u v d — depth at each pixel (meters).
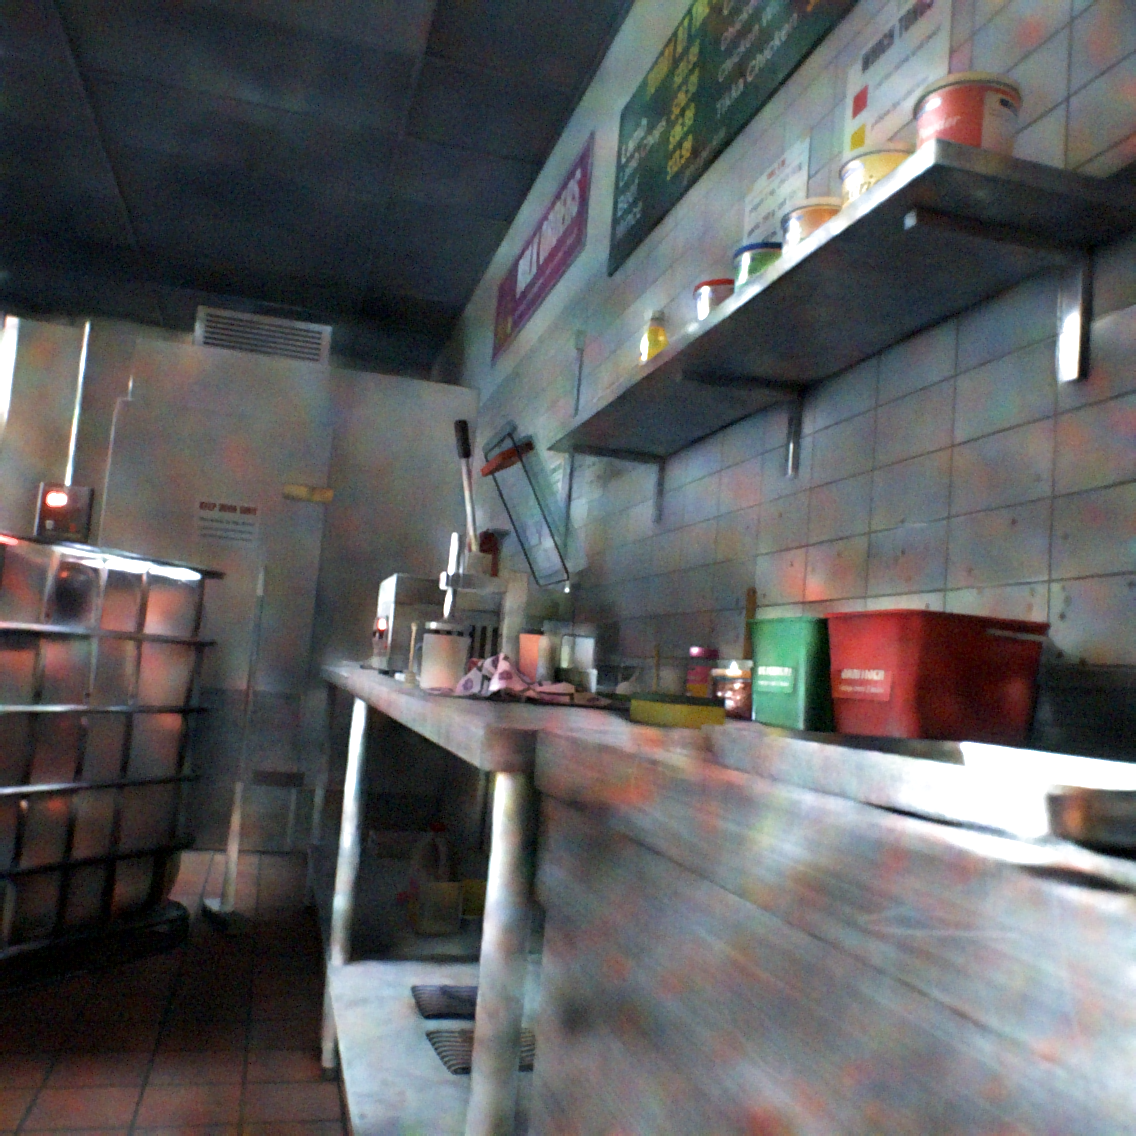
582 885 0.705
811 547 1.806
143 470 4.825
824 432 1.804
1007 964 0.297
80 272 6.165
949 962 0.322
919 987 0.335
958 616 1.028
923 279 1.360
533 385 4.128
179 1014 2.682
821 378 1.822
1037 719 1.202
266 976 3.052
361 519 5.179
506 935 0.882
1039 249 1.202
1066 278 1.262
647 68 3.073
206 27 3.615
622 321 3.041
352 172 4.610
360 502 5.183
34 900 2.809
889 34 1.725
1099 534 1.168
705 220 2.470
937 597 1.444
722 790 0.493
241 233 5.391
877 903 0.362
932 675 1.026
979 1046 0.314
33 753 2.744
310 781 5.029
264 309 6.567
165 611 3.175
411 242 5.334
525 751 0.870
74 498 4.797
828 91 1.923
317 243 5.442
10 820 2.717
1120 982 0.258
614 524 2.912
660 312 2.260
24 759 2.740
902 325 1.533
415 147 4.342
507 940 0.881
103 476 4.870
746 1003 0.460
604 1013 0.636
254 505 4.948
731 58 2.378
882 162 1.337
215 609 4.870
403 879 3.354
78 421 4.857
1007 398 1.345
